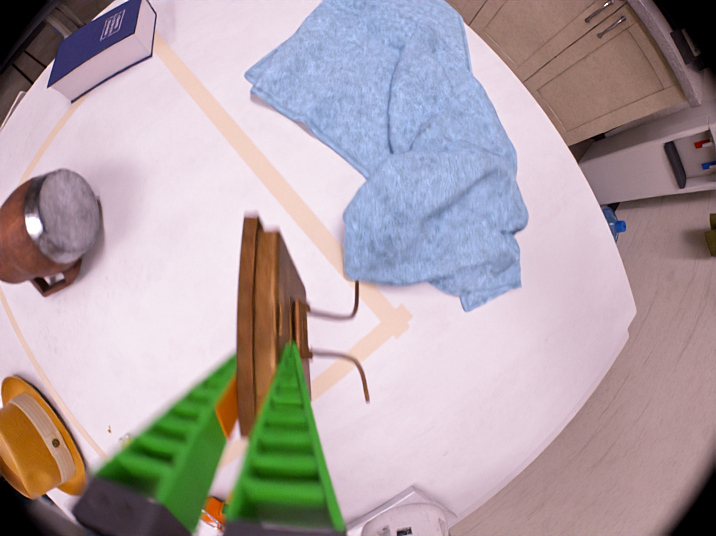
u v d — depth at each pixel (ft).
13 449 0.544
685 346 1.467
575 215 1.178
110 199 0.907
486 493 1.241
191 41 0.896
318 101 0.948
